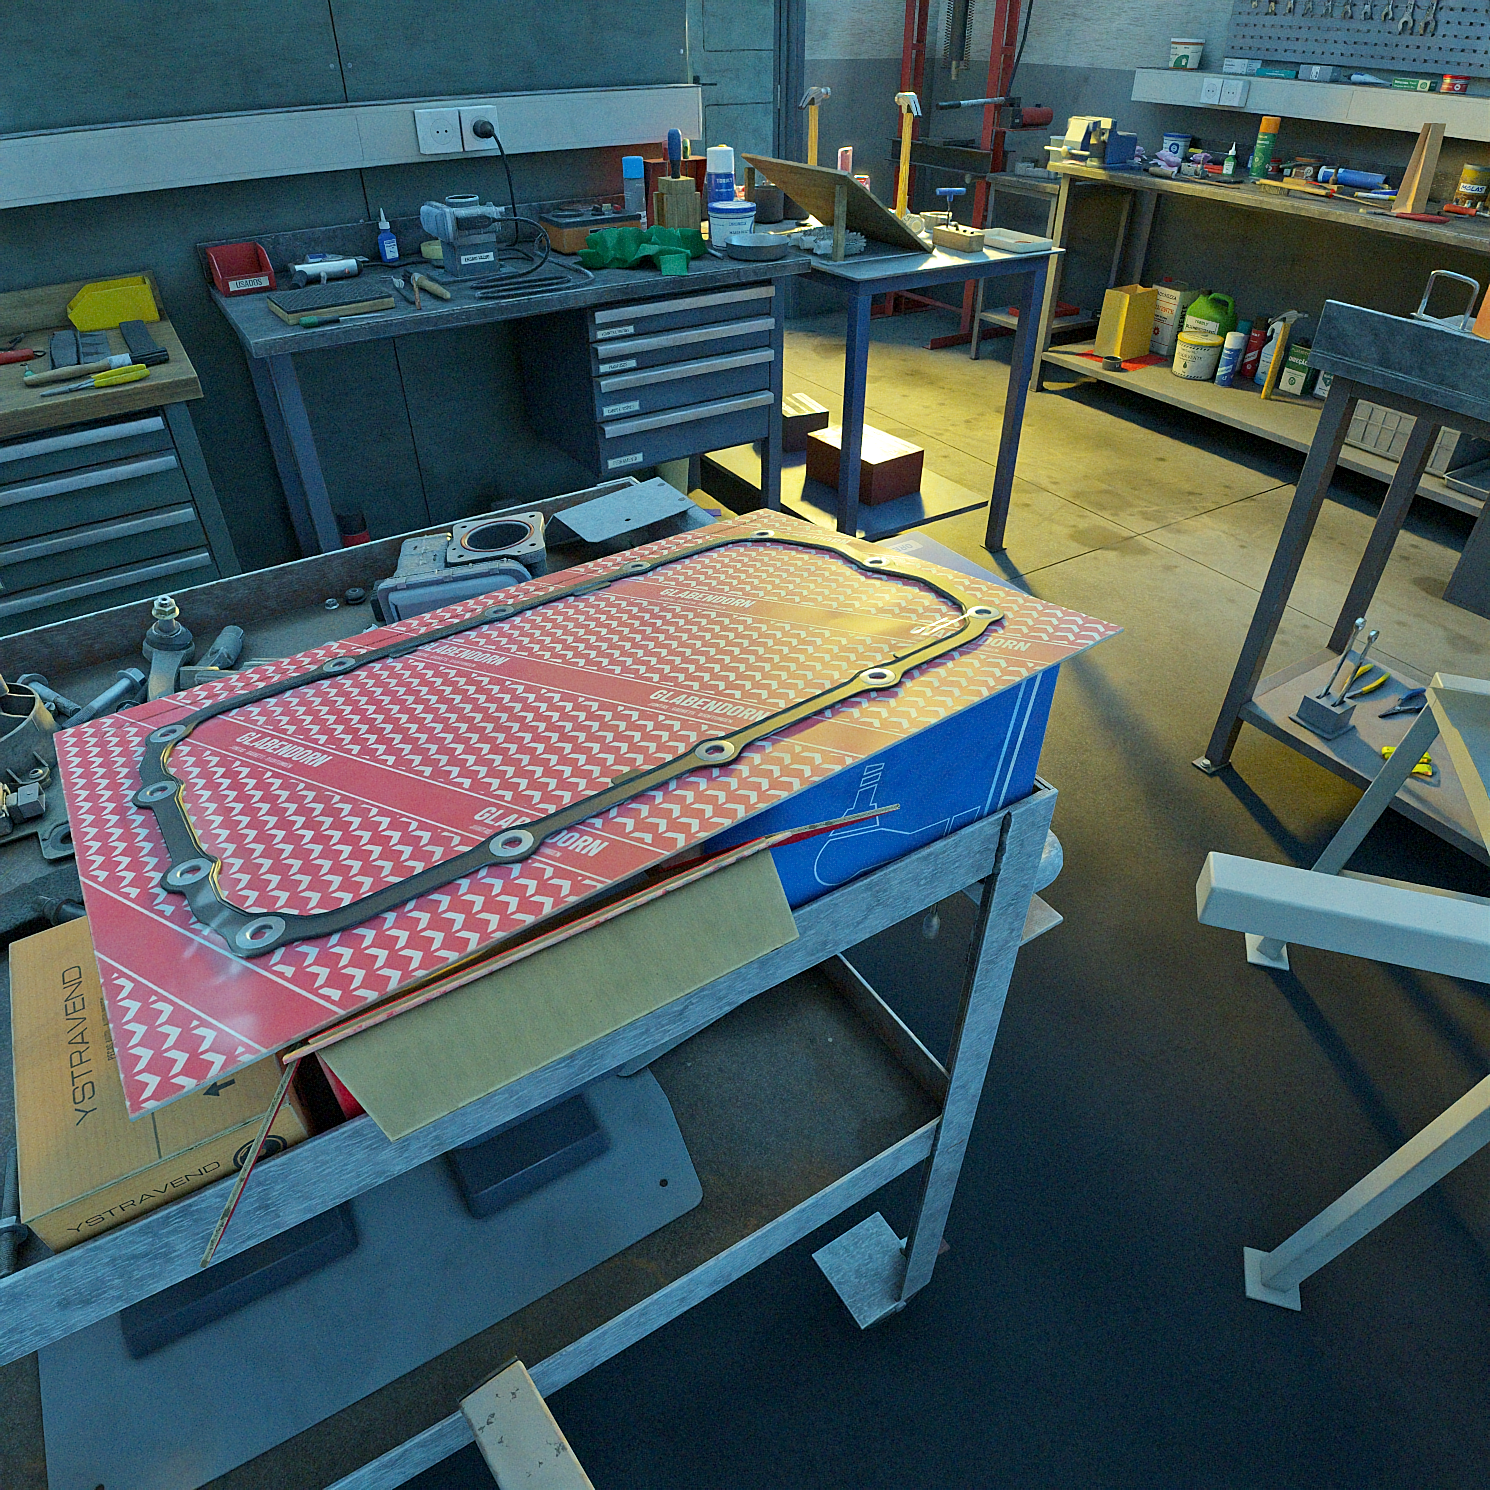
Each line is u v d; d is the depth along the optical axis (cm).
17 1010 48.3
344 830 40.5
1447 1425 111.0
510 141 215.8
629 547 106.7
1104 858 190.8
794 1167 88.8
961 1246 130.7
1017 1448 111.2
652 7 225.2
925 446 367.4
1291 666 214.9
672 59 233.9
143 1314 74.7
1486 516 153.9
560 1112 89.8
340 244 215.6
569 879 36.5
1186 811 201.6
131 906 37.0
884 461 274.2
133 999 32.5
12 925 60.9
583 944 33.6
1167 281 400.0
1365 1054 153.9
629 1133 91.3
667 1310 77.3
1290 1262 120.0
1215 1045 155.9
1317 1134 142.9
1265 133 332.8
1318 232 355.8
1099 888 184.3
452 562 90.0
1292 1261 119.7
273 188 204.4
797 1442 112.0
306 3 190.1
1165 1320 122.4
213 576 188.9
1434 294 329.3
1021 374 264.8
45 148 172.8
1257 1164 139.3
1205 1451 110.2
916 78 460.4
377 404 240.1
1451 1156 100.4
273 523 241.3
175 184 186.9
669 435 227.8
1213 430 383.9
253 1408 72.1
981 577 62.5
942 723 56.8
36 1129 43.0
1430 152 276.1
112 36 176.4
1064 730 224.3
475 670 53.0
